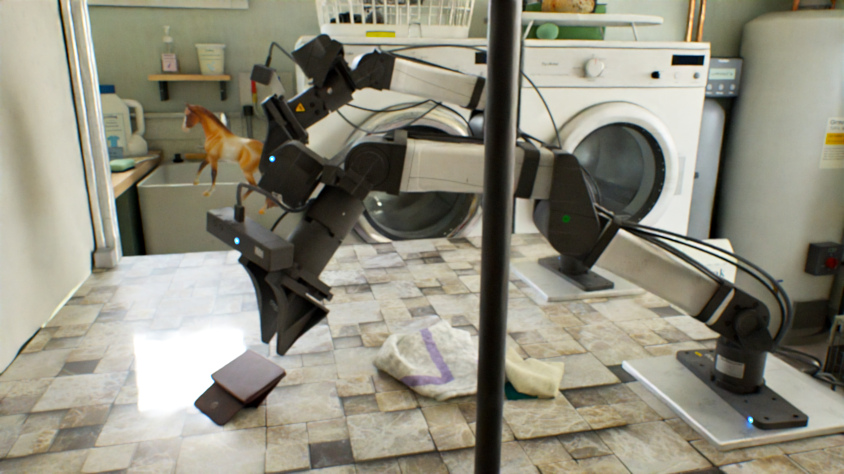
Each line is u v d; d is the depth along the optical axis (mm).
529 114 2032
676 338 1025
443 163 716
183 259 1423
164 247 2114
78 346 982
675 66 2100
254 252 637
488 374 388
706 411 786
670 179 2164
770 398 799
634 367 900
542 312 1130
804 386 850
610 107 2047
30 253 1030
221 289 1235
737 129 2896
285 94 2624
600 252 741
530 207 2125
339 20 2092
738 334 778
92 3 2370
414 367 876
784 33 2629
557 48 1990
